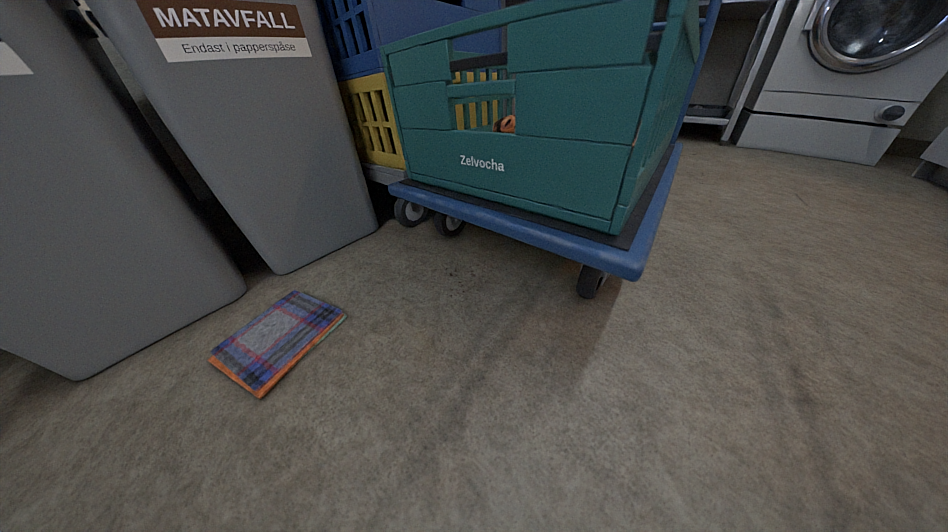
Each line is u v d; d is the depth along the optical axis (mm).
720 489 198
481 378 303
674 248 508
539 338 347
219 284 413
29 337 253
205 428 260
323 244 541
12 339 243
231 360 323
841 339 302
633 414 257
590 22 183
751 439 225
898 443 200
